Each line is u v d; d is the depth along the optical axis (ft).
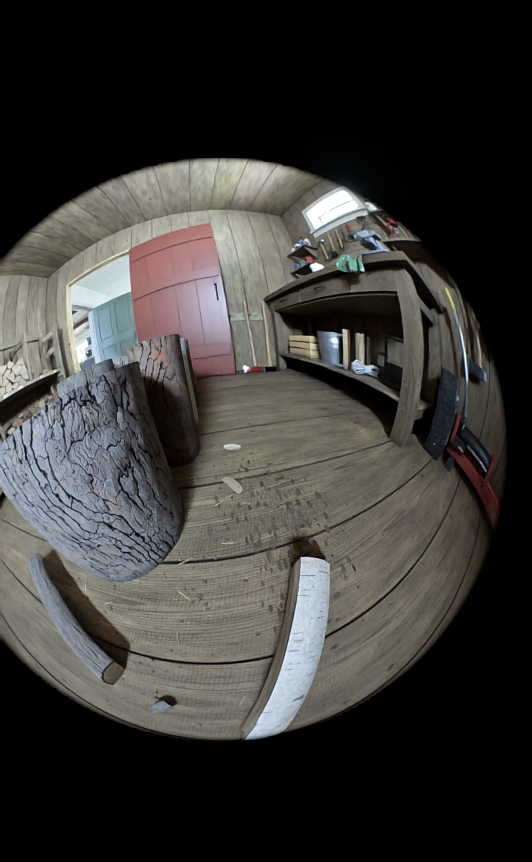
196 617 0.659
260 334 5.382
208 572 0.932
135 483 0.767
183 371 1.566
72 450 0.464
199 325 4.580
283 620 0.556
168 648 0.447
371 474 1.298
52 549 0.926
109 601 0.673
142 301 3.998
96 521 0.593
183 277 3.462
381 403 2.764
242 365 6.038
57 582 0.640
